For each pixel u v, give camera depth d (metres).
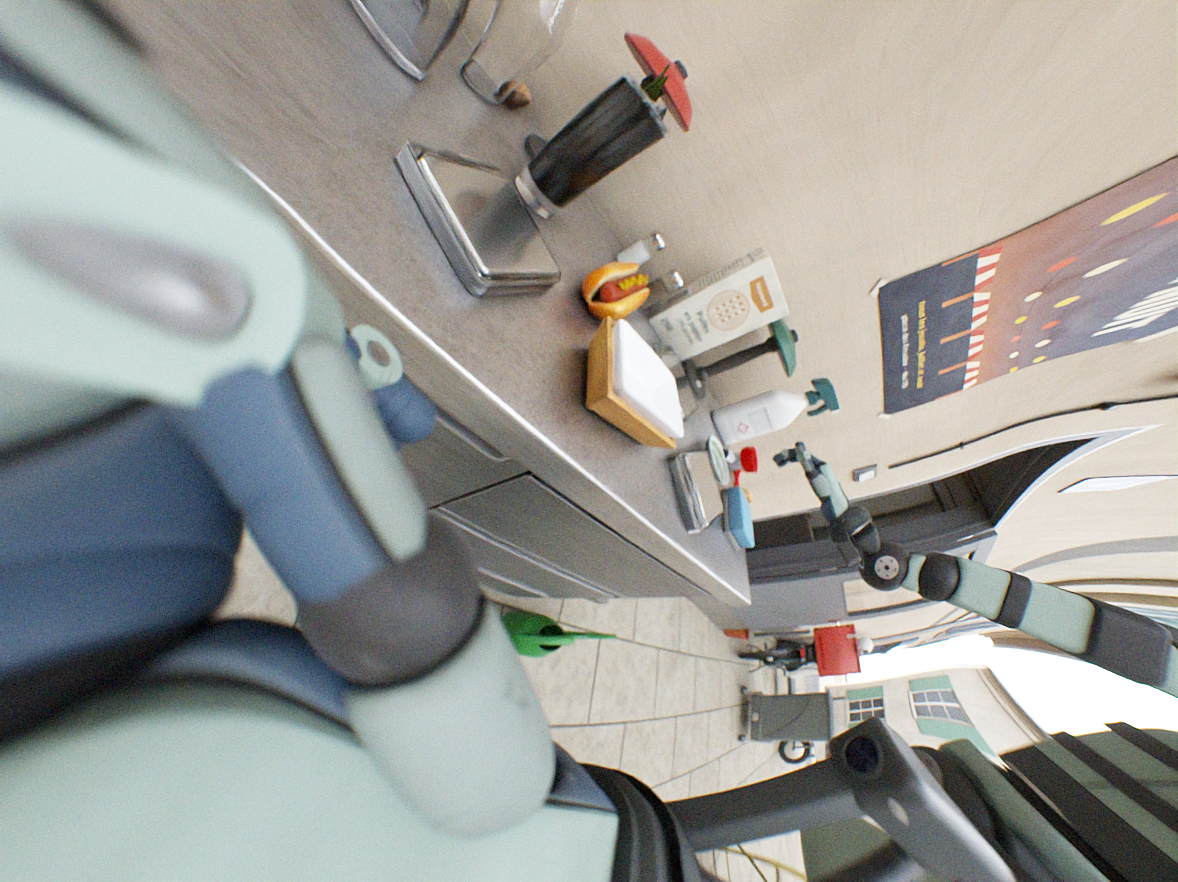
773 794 0.050
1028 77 0.265
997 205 0.332
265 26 0.107
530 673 1.011
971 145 0.295
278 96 0.101
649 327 0.500
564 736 1.007
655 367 0.323
